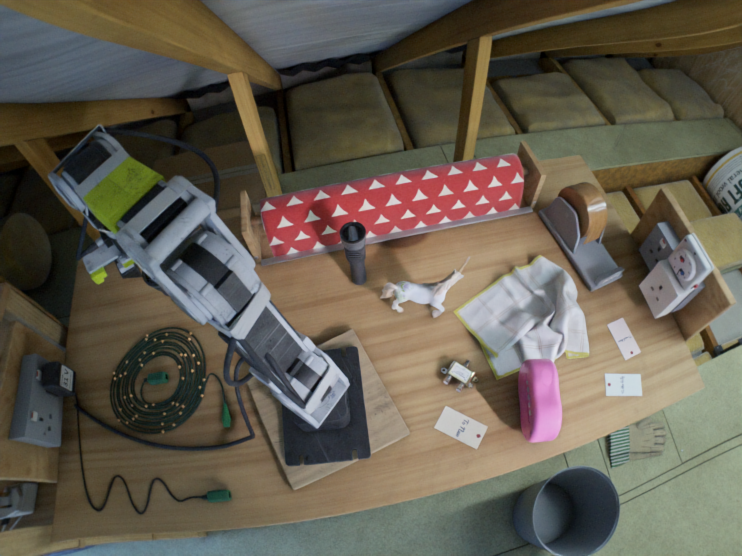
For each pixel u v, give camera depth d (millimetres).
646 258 731
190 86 1766
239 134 2079
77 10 208
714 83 2249
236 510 568
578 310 690
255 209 1508
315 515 566
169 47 407
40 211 1900
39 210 1910
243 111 967
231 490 585
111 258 530
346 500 578
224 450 620
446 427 631
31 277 1540
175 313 752
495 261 788
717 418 1254
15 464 505
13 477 496
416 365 689
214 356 706
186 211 336
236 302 376
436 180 772
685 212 2034
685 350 668
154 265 317
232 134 2092
